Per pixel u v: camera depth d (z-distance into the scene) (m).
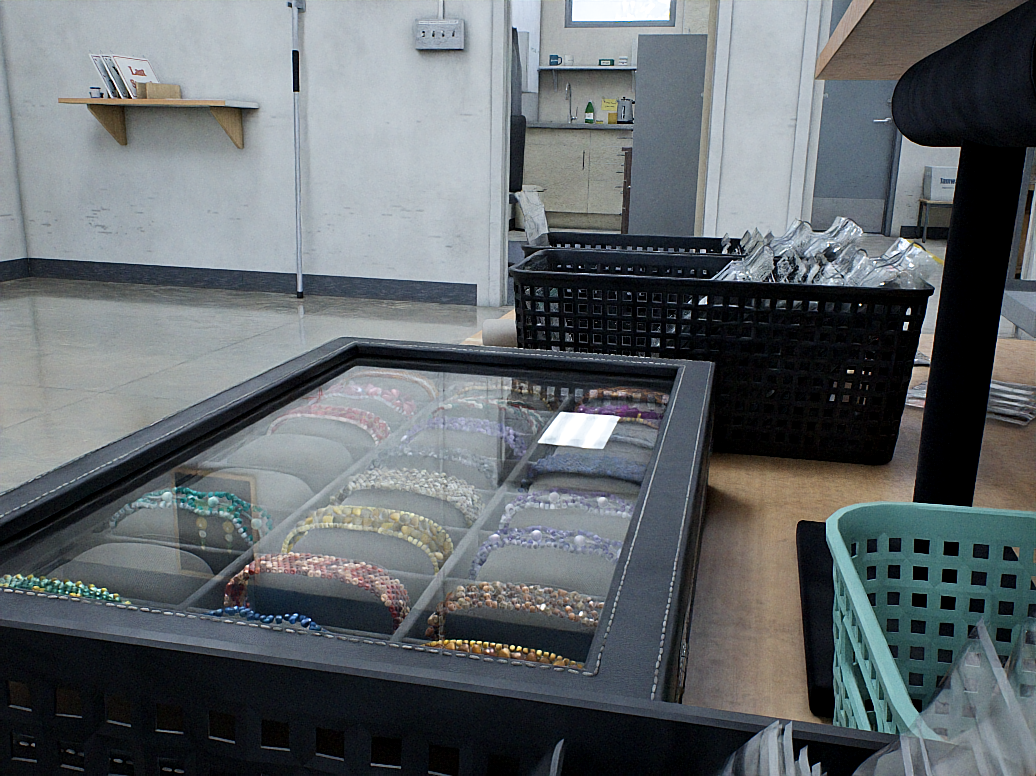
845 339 0.756
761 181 4.010
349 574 0.386
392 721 0.193
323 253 4.584
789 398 0.781
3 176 4.804
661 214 5.286
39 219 4.931
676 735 0.181
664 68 5.095
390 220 4.459
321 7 4.293
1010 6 0.608
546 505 0.465
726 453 0.809
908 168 8.163
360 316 4.122
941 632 0.485
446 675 0.192
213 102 4.211
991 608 0.386
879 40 0.812
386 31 4.247
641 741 0.182
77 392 2.827
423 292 4.503
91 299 4.394
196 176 4.651
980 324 0.464
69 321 3.876
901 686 0.255
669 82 5.106
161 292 4.630
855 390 0.766
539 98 8.784
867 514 0.382
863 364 0.759
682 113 5.129
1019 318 1.561
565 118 8.770
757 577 0.578
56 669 0.208
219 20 4.427
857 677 0.392
